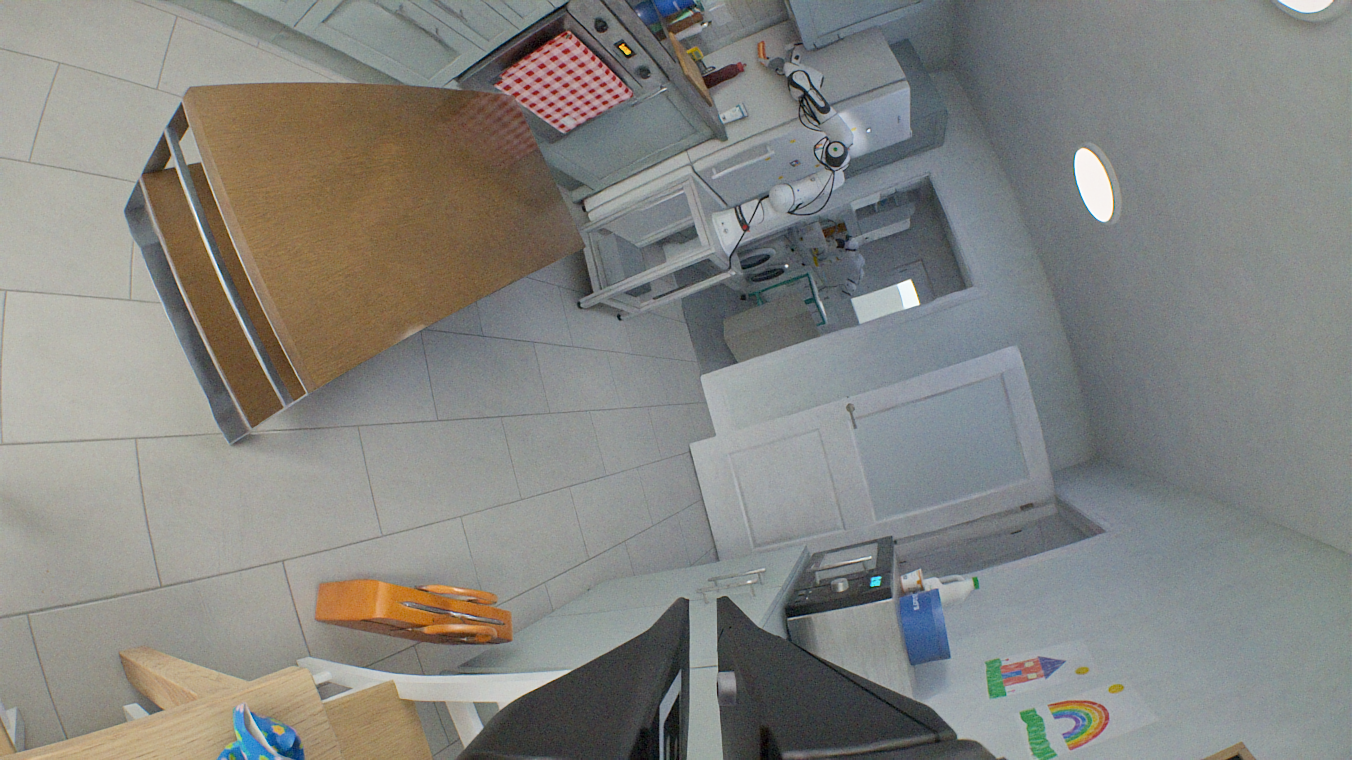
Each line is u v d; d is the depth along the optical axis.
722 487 3.213
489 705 1.206
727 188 2.927
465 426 1.688
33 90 0.534
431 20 1.353
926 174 3.264
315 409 1.201
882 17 2.120
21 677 0.395
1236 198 0.941
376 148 1.033
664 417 3.123
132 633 0.637
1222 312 1.186
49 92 0.577
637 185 2.773
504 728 0.055
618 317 2.942
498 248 1.369
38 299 0.590
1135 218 1.606
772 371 3.688
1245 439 1.169
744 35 2.565
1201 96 0.917
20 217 0.546
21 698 0.377
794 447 3.047
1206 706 0.618
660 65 1.855
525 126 1.681
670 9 2.069
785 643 0.086
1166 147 1.211
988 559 3.094
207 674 0.441
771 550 3.075
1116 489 2.102
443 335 1.709
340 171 0.927
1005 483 2.564
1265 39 0.562
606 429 2.496
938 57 3.008
